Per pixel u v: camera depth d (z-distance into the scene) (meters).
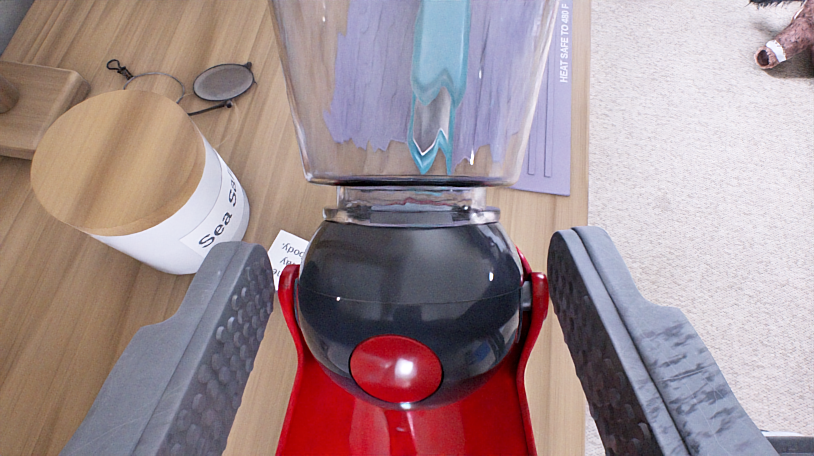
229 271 0.092
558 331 0.286
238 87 0.348
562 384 0.275
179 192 0.219
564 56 0.361
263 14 0.374
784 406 1.048
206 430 0.076
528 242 0.307
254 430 0.262
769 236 1.198
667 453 0.058
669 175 1.258
